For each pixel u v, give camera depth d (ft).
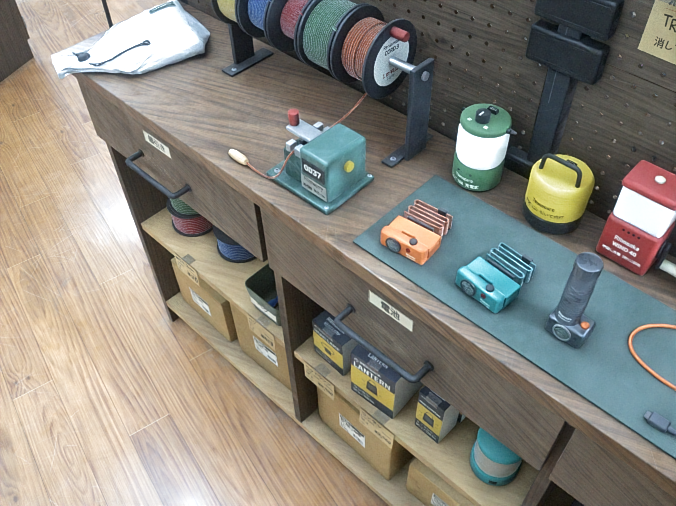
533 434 2.334
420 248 2.381
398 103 3.219
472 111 2.571
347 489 4.453
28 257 5.996
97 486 4.505
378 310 2.639
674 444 1.925
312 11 2.699
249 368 4.798
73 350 5.284
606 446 1.997
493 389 2.355
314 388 4.344
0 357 5.253
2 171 6.847
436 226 2.468
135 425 4.818
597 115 2.454
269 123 3.063
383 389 3.369
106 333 5.392
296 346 3.828
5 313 5.558
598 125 2.476
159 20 3.392
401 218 2.519
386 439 3.553
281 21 2.867
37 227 6.260
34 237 6.169
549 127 2.598
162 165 3.437
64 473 4.573
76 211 6.395
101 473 4.569
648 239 2.251
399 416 3.531
